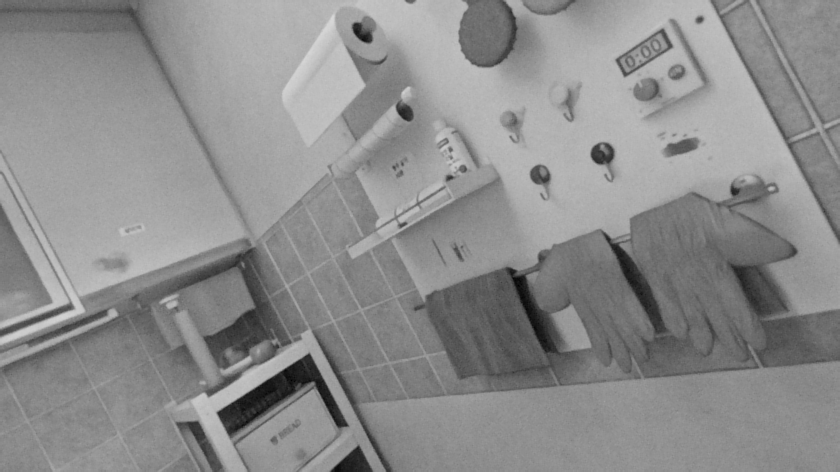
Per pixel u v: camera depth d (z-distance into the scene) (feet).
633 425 2.453
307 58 2.511
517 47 2.106
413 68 2.549
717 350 2.020
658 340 2.188
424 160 2.739
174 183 4.386
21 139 3.723
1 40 3.870
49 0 4.180
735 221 1.589
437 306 2.837
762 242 1.556
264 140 3.926
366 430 4.599
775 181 1.644
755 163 1.665
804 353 1.802
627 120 1.903
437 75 2.458
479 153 2.456
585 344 2.439
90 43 4.329
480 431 3.362
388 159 2.943
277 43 3.329
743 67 1.591
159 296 4.733
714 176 1.765
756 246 1.571
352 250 2.891
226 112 4.194
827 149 1.546
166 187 4.326
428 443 3.902
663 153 1.856
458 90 2.403
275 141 3.816
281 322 5.049
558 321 2.503
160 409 4.649
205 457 4.750
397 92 2.690
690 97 1.726
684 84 1.666
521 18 2.046
